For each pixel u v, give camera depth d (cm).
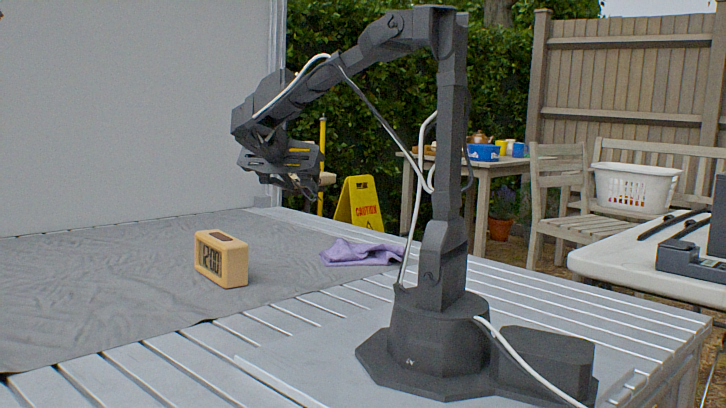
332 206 389.0
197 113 165.0
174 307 94.9
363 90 392.1
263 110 83.5
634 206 375.7
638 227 167.7
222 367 76.5
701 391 231.4
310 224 162.6
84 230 143.4
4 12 128.0
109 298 98.9
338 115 370.4
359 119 388.4
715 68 430.3
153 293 100.2
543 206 406.5
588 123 506.1
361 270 121.8
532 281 120.4
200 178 168.4
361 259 127.7
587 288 117.5
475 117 499.5
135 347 81.1
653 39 461.9
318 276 116.4
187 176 165.3
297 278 114.5
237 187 178.0
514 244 458.2
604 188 386.2
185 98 161.7
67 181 142.1
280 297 103.4
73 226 144.5
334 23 361.9
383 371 72.4
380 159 419.1
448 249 73.0
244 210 176.6
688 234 161.5
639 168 399.5
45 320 88.5
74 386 72.3
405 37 70.9
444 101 72.0
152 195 158.5
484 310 74.3
